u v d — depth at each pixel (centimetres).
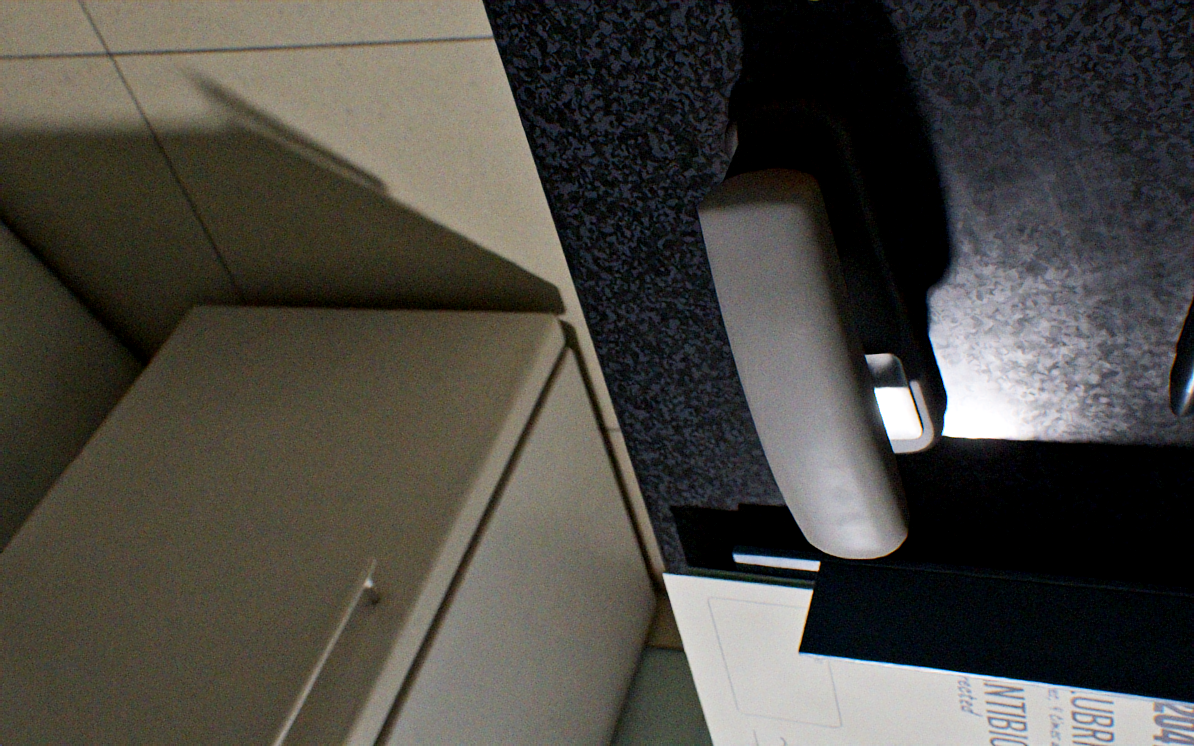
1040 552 44.8
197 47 169.3
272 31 164.1
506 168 167.4
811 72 35.3
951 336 39.8
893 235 38.0
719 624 49.8
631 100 37.5
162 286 202.1
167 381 183.7
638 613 205.1
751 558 47.4
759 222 33.5
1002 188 36.0
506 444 163.2
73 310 203.7
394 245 182.2
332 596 148.5
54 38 175.5
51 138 187.9
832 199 35.2
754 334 35.0
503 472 165.5
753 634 49.6
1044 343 39.0
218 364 183.8
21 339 196.2
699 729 197.6
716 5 34.8
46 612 157.3
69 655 151.6
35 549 165.4
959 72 34.1
